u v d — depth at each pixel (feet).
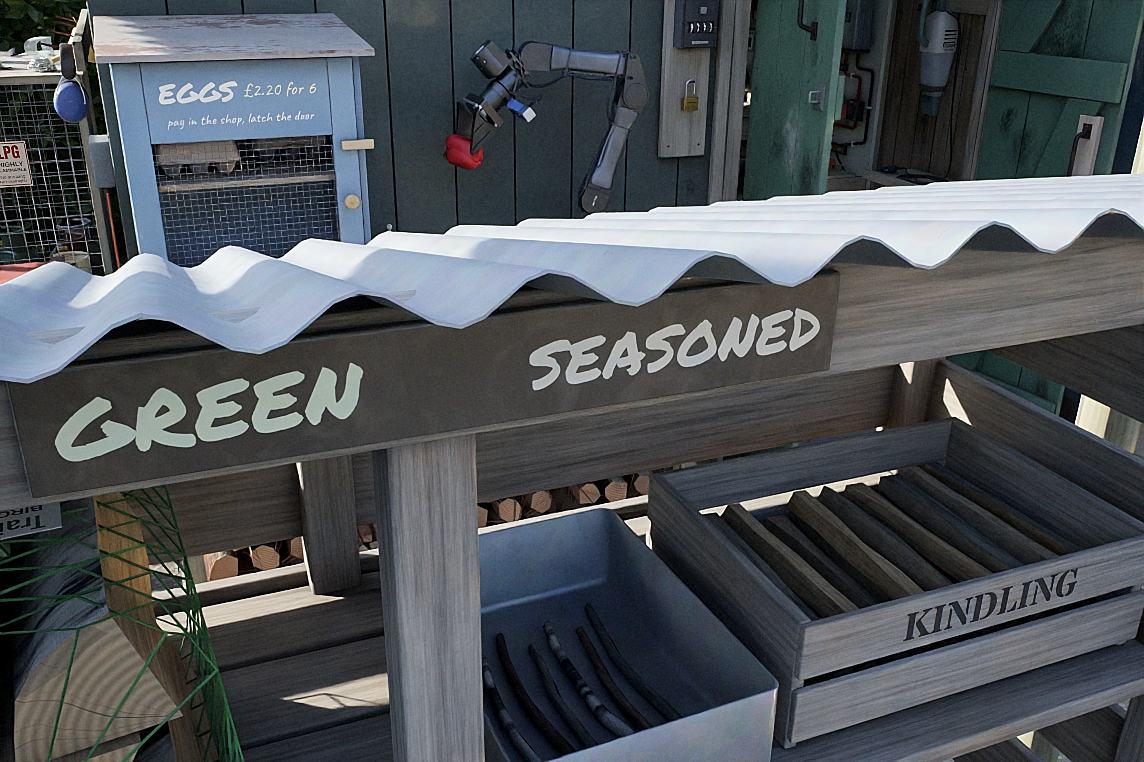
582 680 2.971
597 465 3.794
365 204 7.016
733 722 2.545
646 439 3.836
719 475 3.441
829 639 2.655
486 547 3.246
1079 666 3.134
